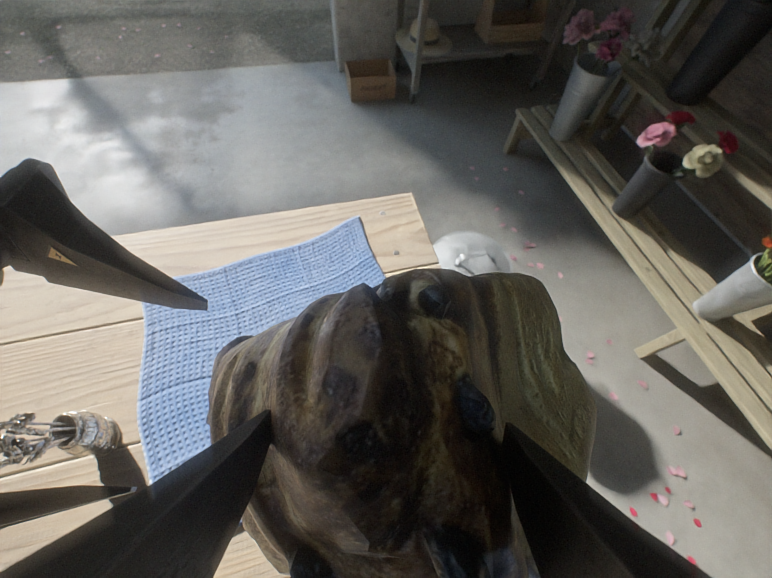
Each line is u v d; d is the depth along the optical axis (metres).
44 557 0.052
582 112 1.537
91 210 1.634
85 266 0.148
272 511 0.106
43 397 0.349
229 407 0.125
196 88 2.212
